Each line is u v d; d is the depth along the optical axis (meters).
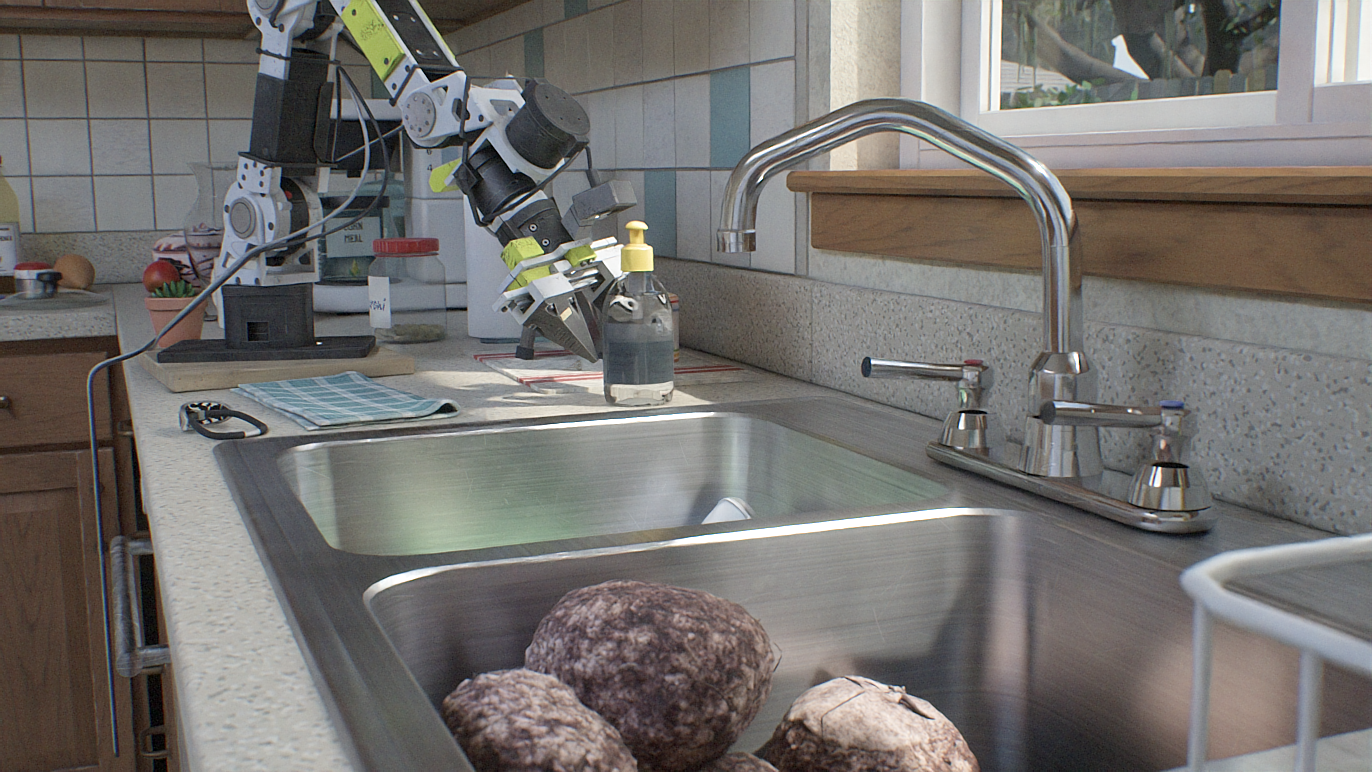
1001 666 0.887
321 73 1.488
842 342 1.352
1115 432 0.994
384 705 0.569
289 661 0.629
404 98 1.361
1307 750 0.322
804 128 0.942
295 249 1.531
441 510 1.164
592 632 0.701
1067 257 0.900
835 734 0.768
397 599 0.752
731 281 1.580
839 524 0.858
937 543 0.882
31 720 2.321
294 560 0.782
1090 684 0.827
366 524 1.142
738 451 1.243
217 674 0.614
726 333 1.602
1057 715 0.855
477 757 0.616
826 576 0.855
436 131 1.334
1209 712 0.739
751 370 1.521
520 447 1.185
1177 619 0.761
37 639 2.308
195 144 2.858
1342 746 0.519
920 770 0.764
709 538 0.827
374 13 1.363
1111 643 0.810
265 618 0.690
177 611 0.703
